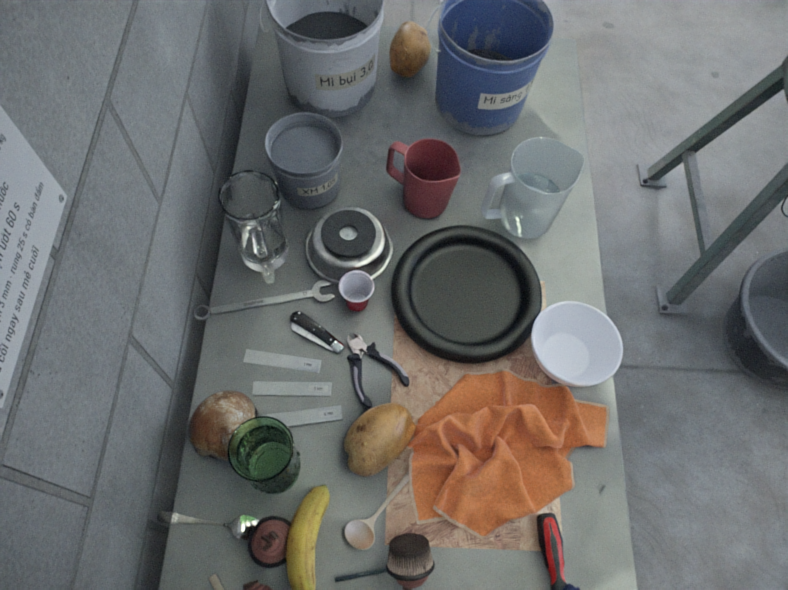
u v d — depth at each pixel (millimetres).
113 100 709
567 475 932
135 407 821
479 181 1165
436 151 1080
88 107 651
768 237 2119
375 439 880
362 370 1000
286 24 1163
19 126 532
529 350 1029
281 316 1030
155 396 893
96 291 692
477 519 911
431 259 1076
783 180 1560
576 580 888
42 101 565
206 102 1065
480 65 1045
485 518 909
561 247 1116
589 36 2466
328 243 1031
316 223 1059
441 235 1069
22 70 532
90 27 647
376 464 886
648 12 2542
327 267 1038
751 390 1885
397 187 1149
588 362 1016
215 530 889
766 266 1866
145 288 834
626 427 1815
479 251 1088
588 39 2459
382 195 1140
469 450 951
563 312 1010
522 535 908
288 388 977
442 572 883
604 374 964
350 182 1148
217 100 1131
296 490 918
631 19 2519
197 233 1052
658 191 2172
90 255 673
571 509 929
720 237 1767
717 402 1863
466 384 985
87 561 704
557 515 922
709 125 1875
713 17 2551
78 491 674
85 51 639
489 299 1051
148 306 848
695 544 1691
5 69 509
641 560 1666
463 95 1124
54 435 617
